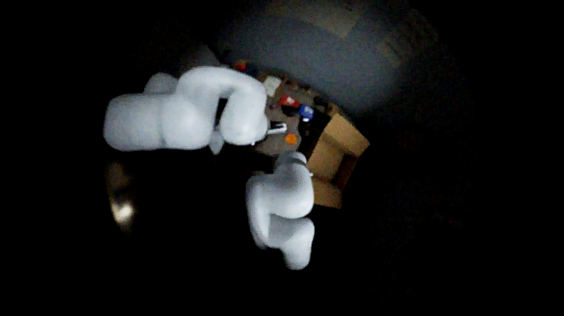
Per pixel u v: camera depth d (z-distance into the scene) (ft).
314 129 1.690
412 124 0.557
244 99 0.376
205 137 0.289
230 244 4.603
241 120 0.374
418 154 0.507
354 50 0.432
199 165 3.950
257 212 0.408
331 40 0.450
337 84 1.185
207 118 0.265
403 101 0.481
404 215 0.656
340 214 2.913
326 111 1.647
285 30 0.460
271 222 0.465
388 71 0.361
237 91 0.350
